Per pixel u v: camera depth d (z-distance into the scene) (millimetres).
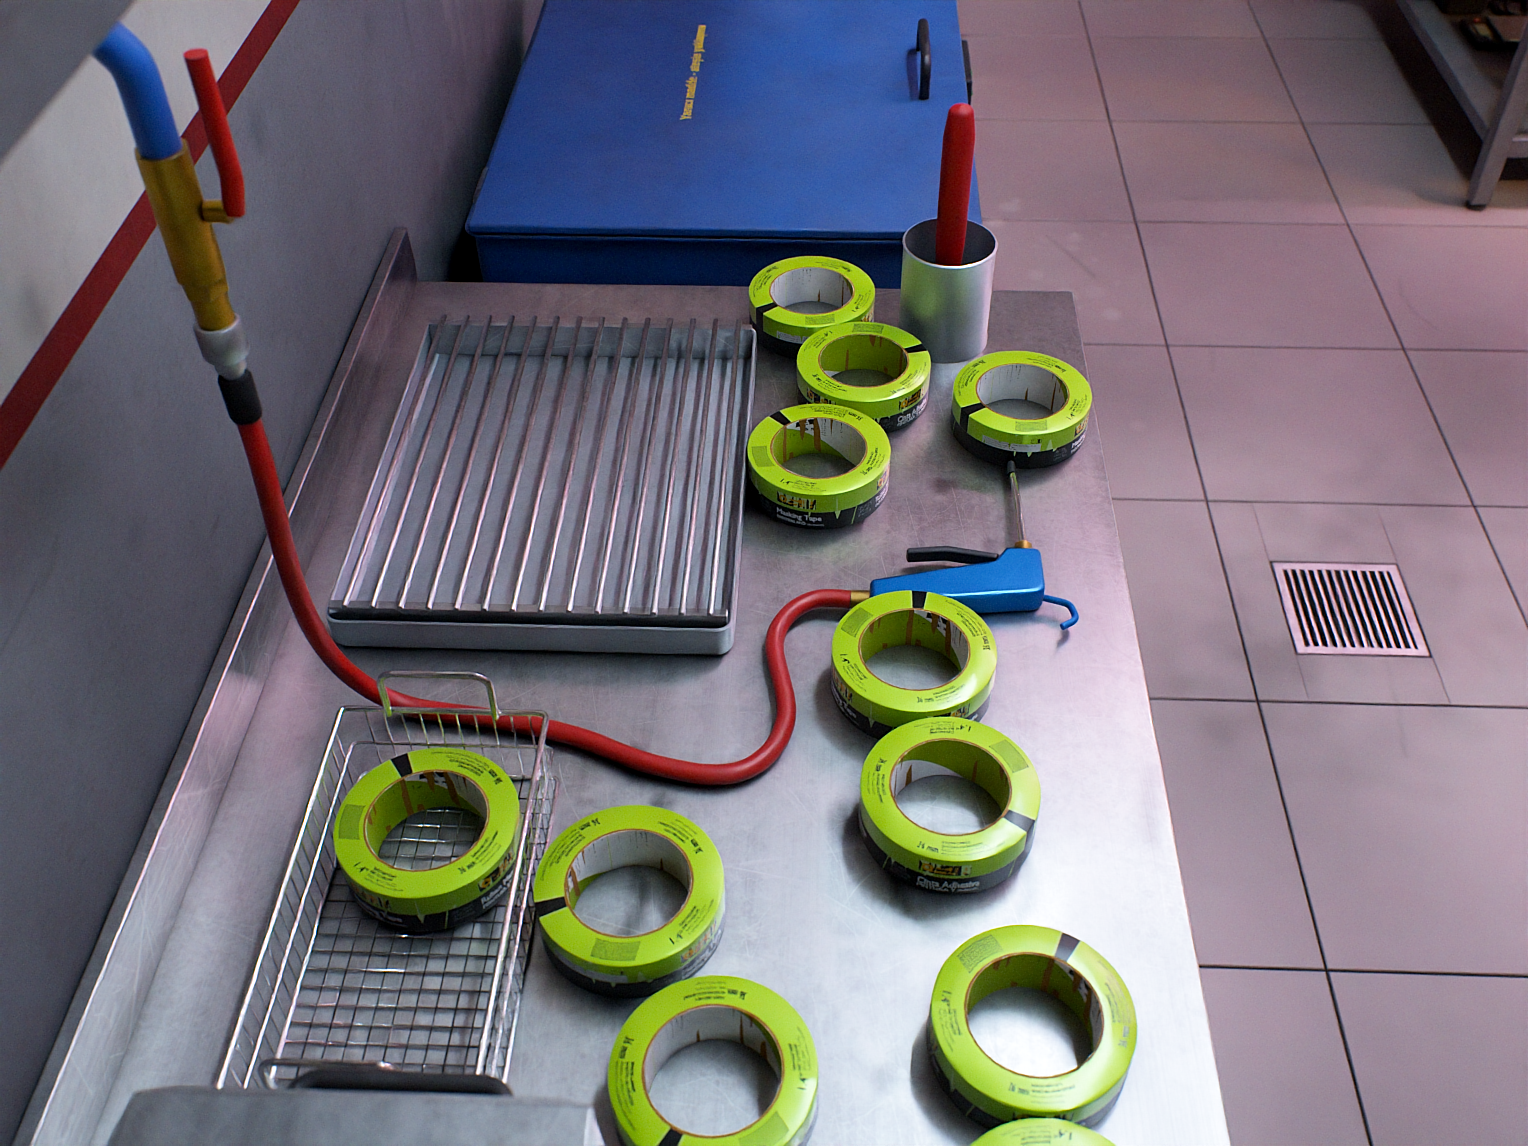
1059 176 3318
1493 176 3140
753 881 953
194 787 959
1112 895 944
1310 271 3036
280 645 1105
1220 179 3303
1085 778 1011
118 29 696
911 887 949
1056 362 1287
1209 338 2871
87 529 847
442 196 1601
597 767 1020
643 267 1504
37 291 788
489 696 945
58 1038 813
